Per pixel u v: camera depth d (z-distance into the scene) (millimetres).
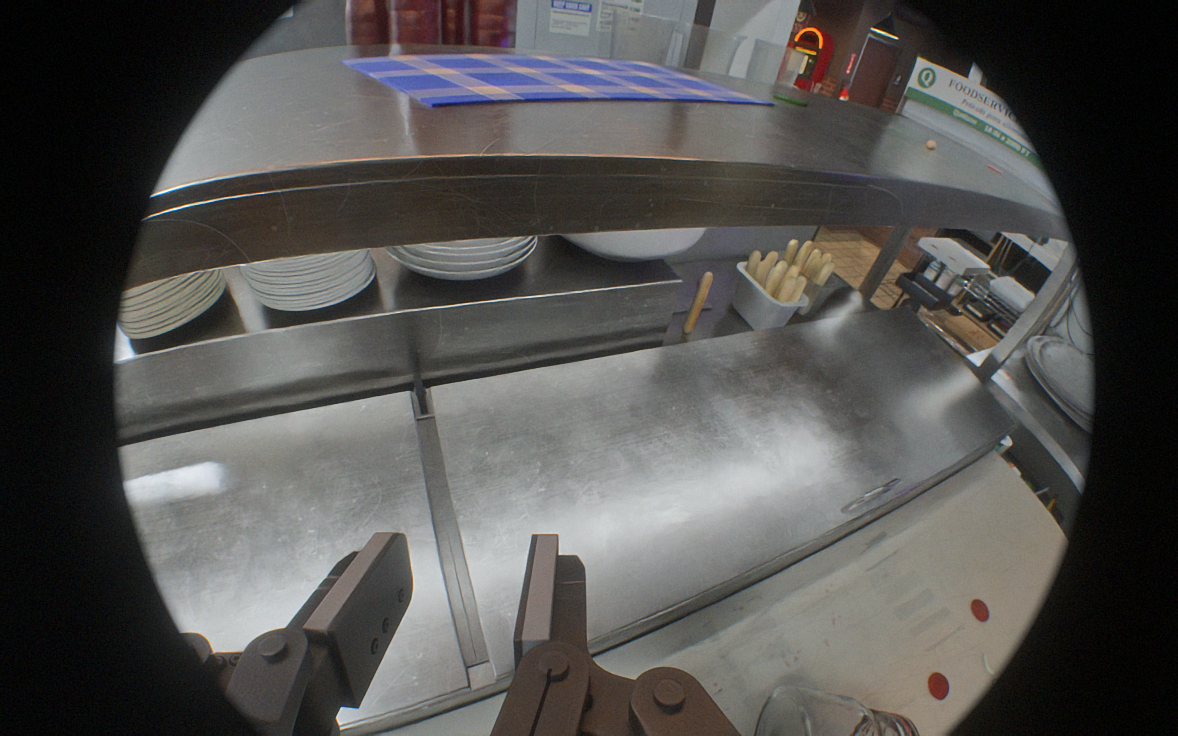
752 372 774
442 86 291
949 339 2279
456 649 422
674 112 338
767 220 300
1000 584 659
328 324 521
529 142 221
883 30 3365
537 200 224
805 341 865
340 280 512
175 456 472
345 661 75
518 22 2090
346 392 606
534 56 467
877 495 652
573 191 229
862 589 633
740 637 562
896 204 344
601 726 62
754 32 2574
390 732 424
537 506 539
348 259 512
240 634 378
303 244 190
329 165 172
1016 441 1842
